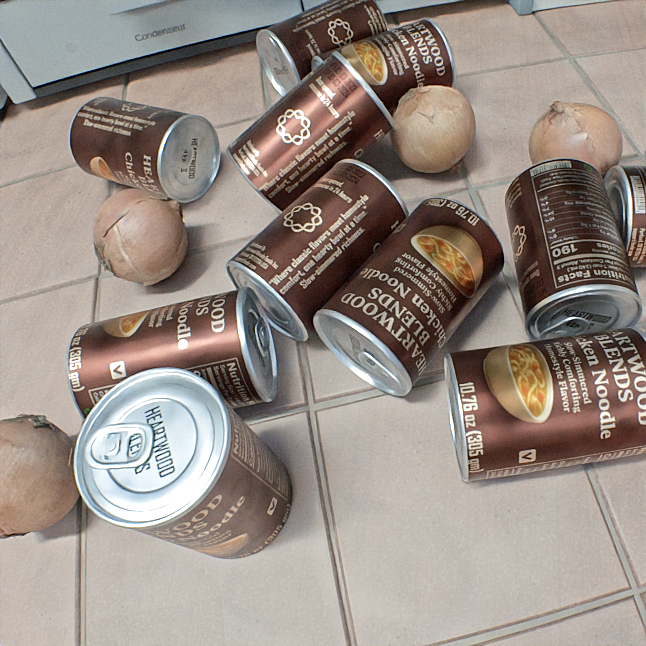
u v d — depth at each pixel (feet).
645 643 0.888
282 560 1.005
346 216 1.149
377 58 1.461
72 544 1.036
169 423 0.775
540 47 1.848
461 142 1.385
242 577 0.992
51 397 1.223
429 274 1.050
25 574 1.005
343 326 1.033
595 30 1.890
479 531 1.016
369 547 1.013
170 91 1.850
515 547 0.995
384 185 1.195
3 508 0.886
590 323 1.121
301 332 1.172
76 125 1.417
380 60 1.462
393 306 1.011
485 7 2.015
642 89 1.688
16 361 1.284
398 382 1.068
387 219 1.202
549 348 0.958
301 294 1.093
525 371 0.919
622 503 1.024
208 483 0.716
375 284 1.034
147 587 0.988
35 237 1.517
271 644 0.926
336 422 1.152
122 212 1.192
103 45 1.746
